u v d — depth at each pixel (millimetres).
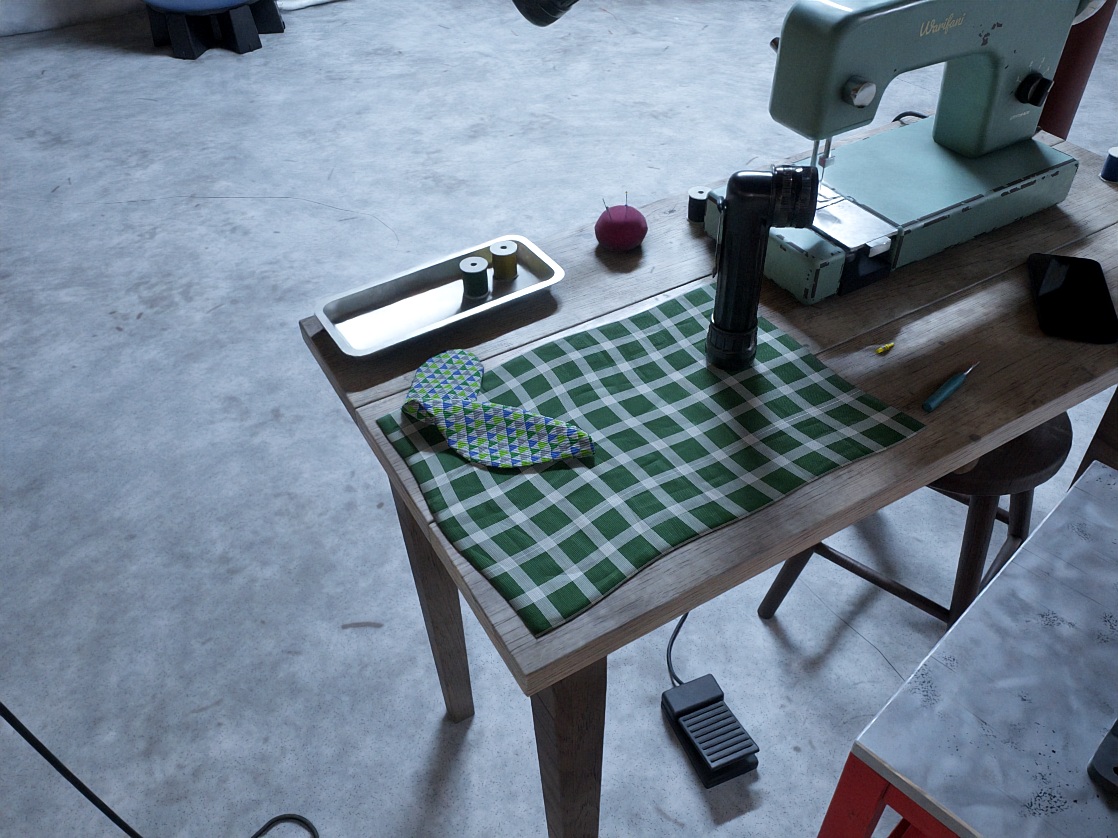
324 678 1493
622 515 739
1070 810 551
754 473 768
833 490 753
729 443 797
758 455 784
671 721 1397
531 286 981
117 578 1660
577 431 790
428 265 985
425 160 2843
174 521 1759
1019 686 613
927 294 953
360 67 3422
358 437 1917
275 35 3703
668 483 764
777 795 1325
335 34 3688
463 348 911
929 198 977
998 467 1178
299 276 2380
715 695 1397
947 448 785
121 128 3091
